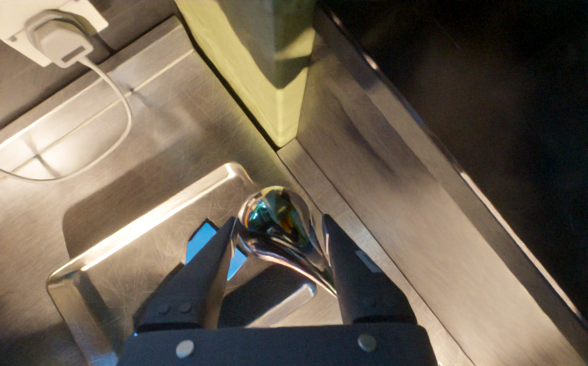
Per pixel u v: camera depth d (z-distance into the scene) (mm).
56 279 414
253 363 95
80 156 466
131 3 383
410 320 118
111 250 446
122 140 467
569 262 162
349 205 473
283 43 203
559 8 178
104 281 443
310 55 249
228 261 165
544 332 212
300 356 96
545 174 167
